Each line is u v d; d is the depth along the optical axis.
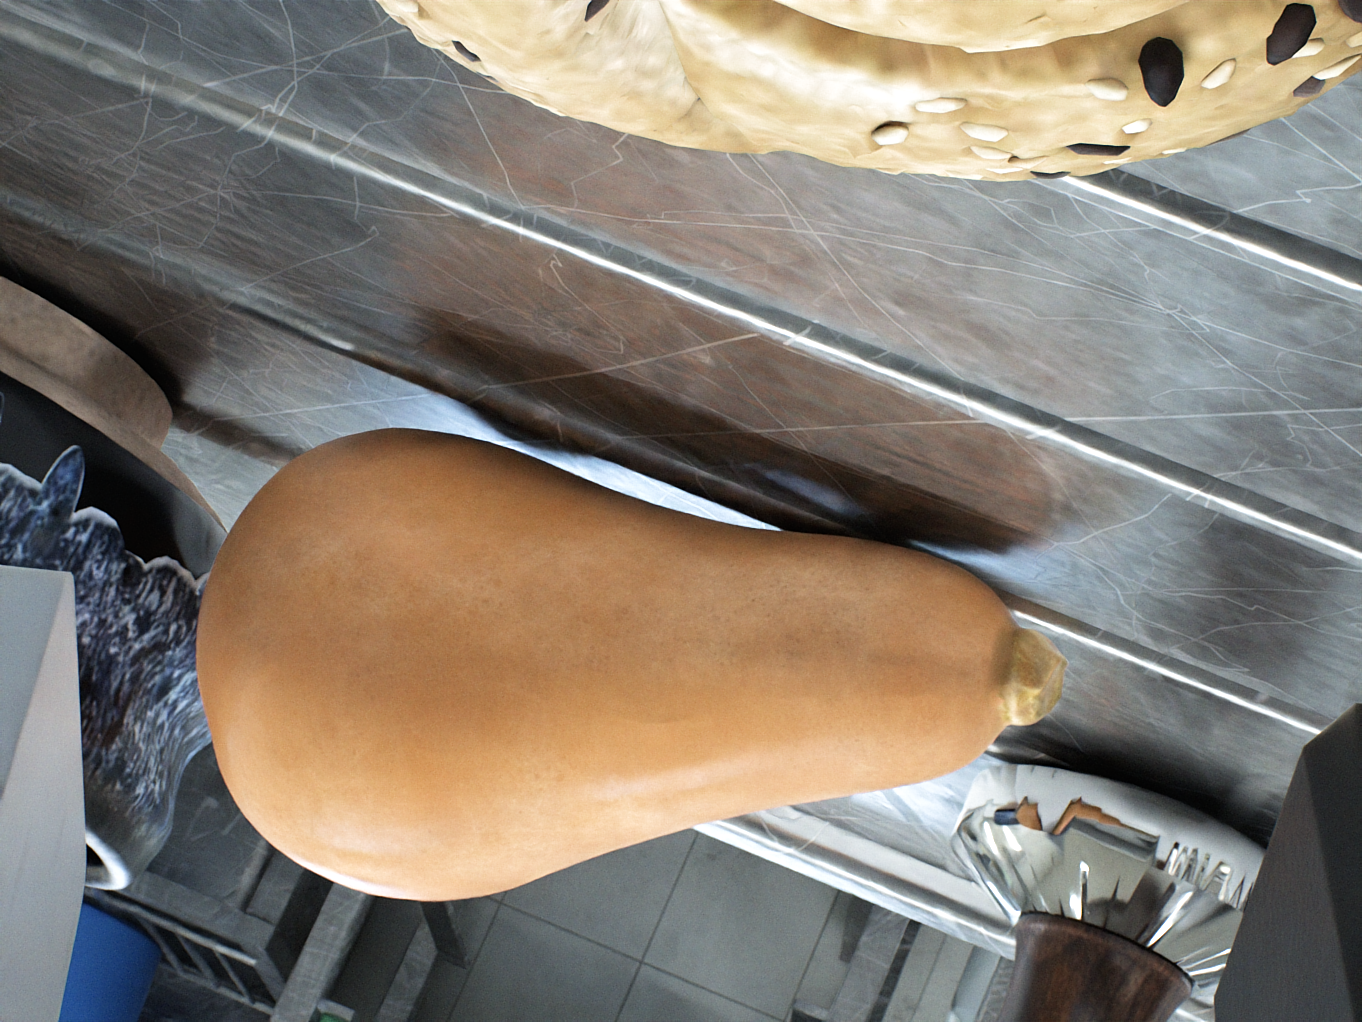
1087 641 0.436
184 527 0.474
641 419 0.435
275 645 0.430
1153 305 0.338
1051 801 0.483
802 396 0.403
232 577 0.440
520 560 0.429
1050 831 0.480
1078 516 0.401
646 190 0.365
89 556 0.458
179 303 0.471
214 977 3.973
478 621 0.426
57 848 0.130
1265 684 0.428
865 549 0.424
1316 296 0.321
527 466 0.446
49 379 0.470
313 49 0.368
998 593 0.437
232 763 0.440
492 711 0.426
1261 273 0.322
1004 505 0.408
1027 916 0.495
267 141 0.393
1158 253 0.327
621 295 0.397
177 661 0.475
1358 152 0.293
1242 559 0.392
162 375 0.507
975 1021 2.345
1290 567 0.388
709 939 4.146
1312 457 0.357
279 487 0.446
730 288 0.381
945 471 0.406
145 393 0.502
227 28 0.373
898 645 0.414
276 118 0.390
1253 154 0.301
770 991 4.122
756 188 0.353
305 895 3.886
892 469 0.413
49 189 0.449
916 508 0.422
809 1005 3.427
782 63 0.203
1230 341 0.339
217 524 0.484
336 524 0.434
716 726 0.422
